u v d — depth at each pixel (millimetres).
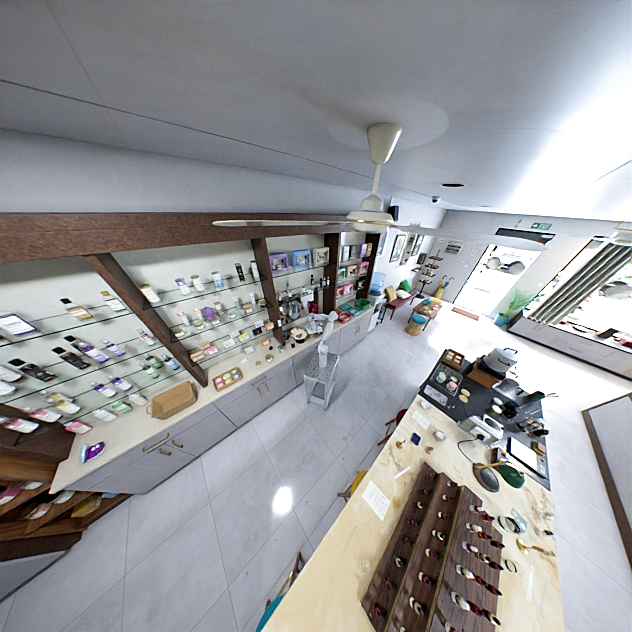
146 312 948
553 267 3211
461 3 177
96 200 754
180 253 1066
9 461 804
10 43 245
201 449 1596
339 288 2299
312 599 636
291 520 1350
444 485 880
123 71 299
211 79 316
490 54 231
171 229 811
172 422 1204
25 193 630
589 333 3062
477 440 1151
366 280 2688
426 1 179
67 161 658
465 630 549
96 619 950
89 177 712
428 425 1232
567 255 3022
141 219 726
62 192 685
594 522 1378
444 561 644
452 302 4961
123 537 1212
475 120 395
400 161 766
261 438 1848
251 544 1233
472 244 4049
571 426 2079
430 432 1191
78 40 240
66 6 197
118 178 766
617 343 2831
